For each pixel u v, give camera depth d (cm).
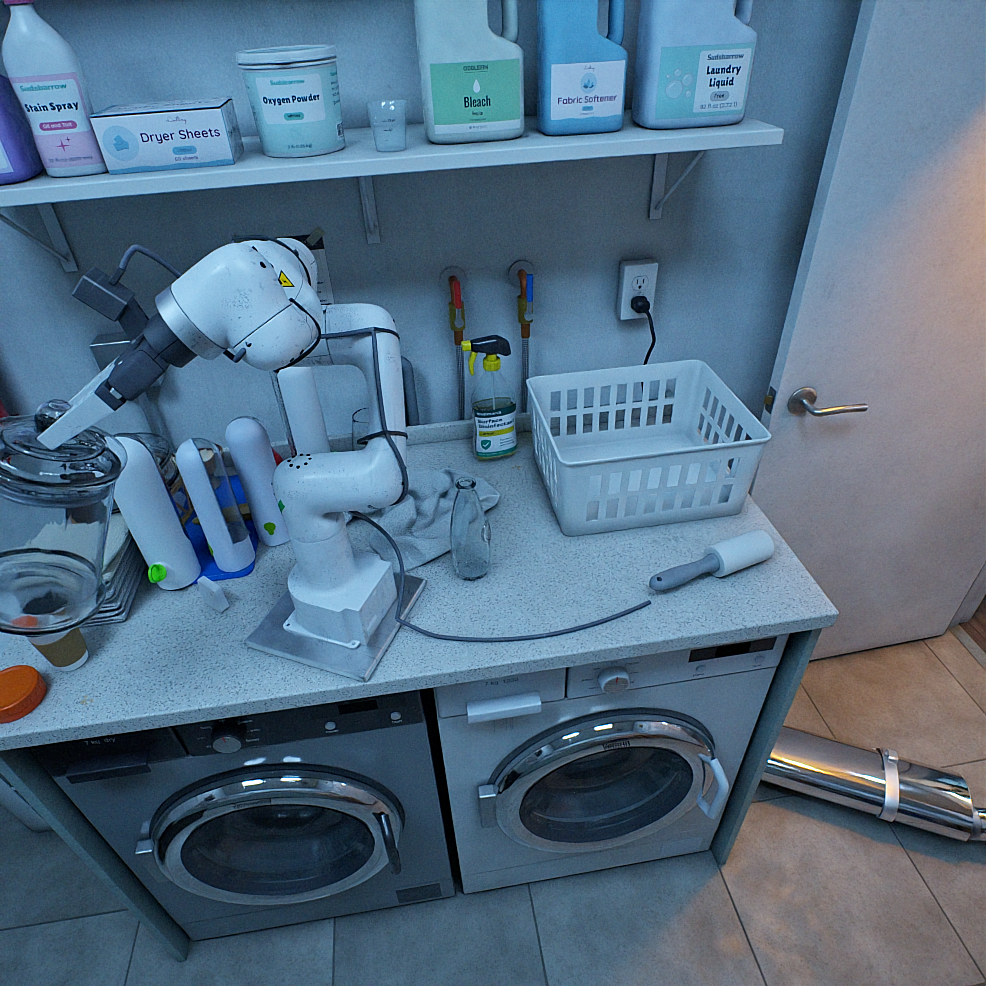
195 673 96.7
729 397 121.3
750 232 136.2
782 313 148.7
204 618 105.2
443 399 149.2
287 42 105.6
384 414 84.5
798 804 169.0
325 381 142.3
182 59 104.8
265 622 102.2
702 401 132.0
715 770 123.0
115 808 112.3
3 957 148.5
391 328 87.9
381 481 85.3
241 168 91.5
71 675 97.3
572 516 113.5
